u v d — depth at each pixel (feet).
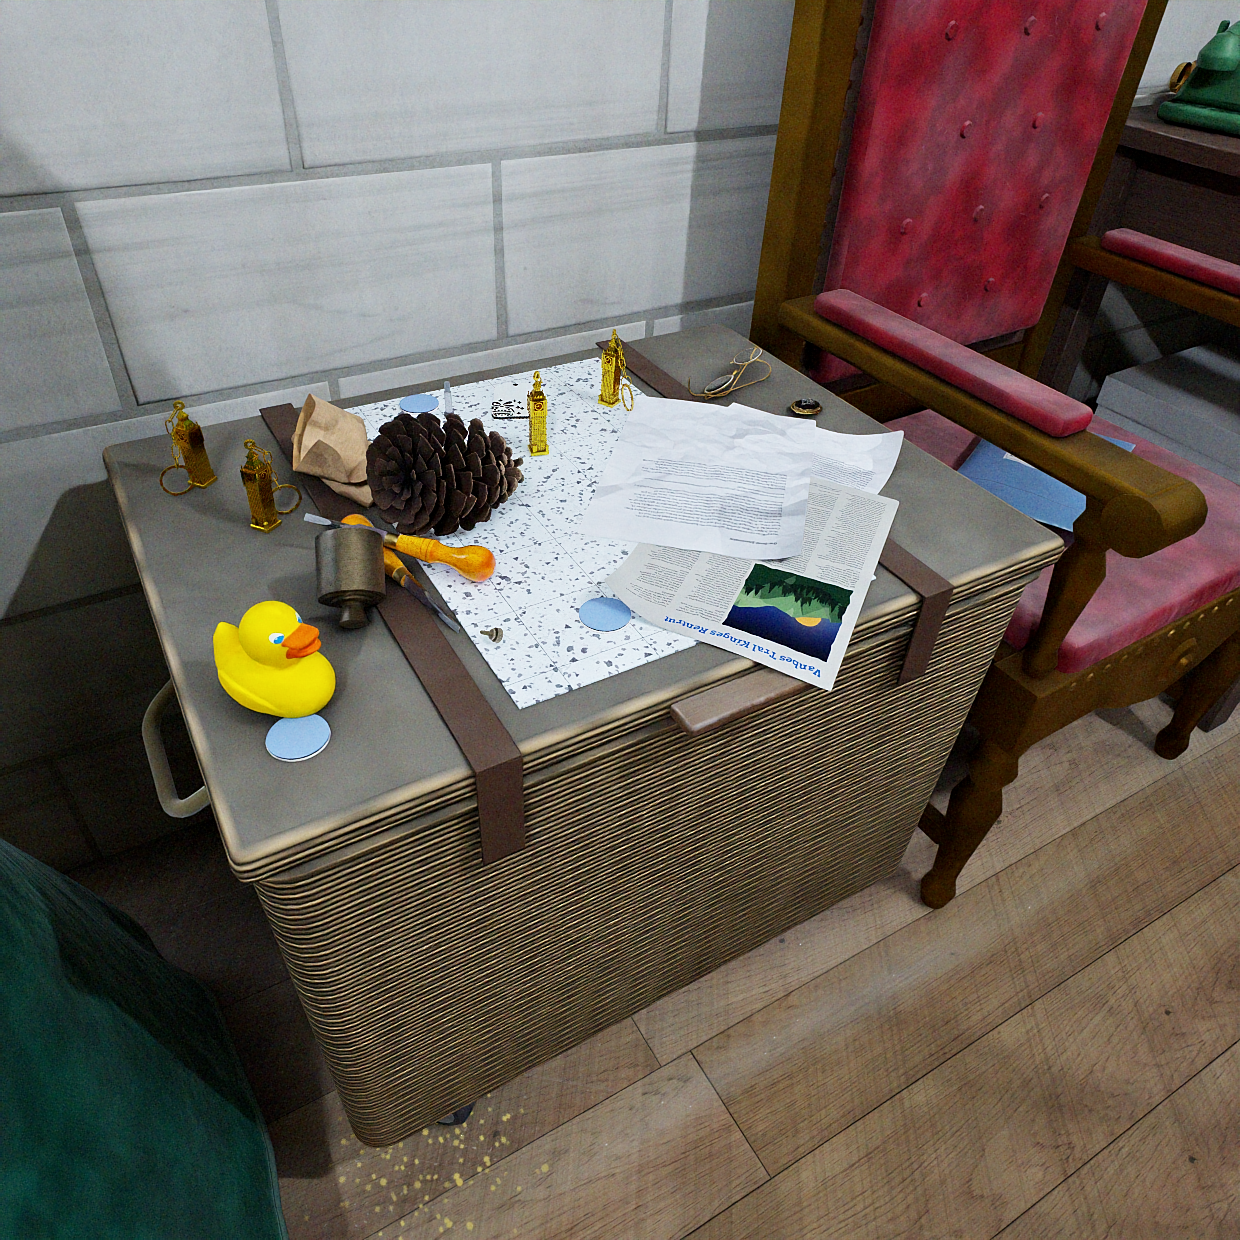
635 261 4.100
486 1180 3.515
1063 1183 3.588
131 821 4.470
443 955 2.601
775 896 3.566
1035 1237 3.443
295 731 2.198
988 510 3.098
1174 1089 3.883
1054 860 4.750
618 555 2.807
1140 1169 3.638
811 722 2.879
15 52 2.672
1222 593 3.986
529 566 2.746
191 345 3.367
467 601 2.609
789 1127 3.704
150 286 3.191
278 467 3.126
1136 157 4.890
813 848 3.475
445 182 3.491
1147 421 5.572
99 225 3.015
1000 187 4.219
